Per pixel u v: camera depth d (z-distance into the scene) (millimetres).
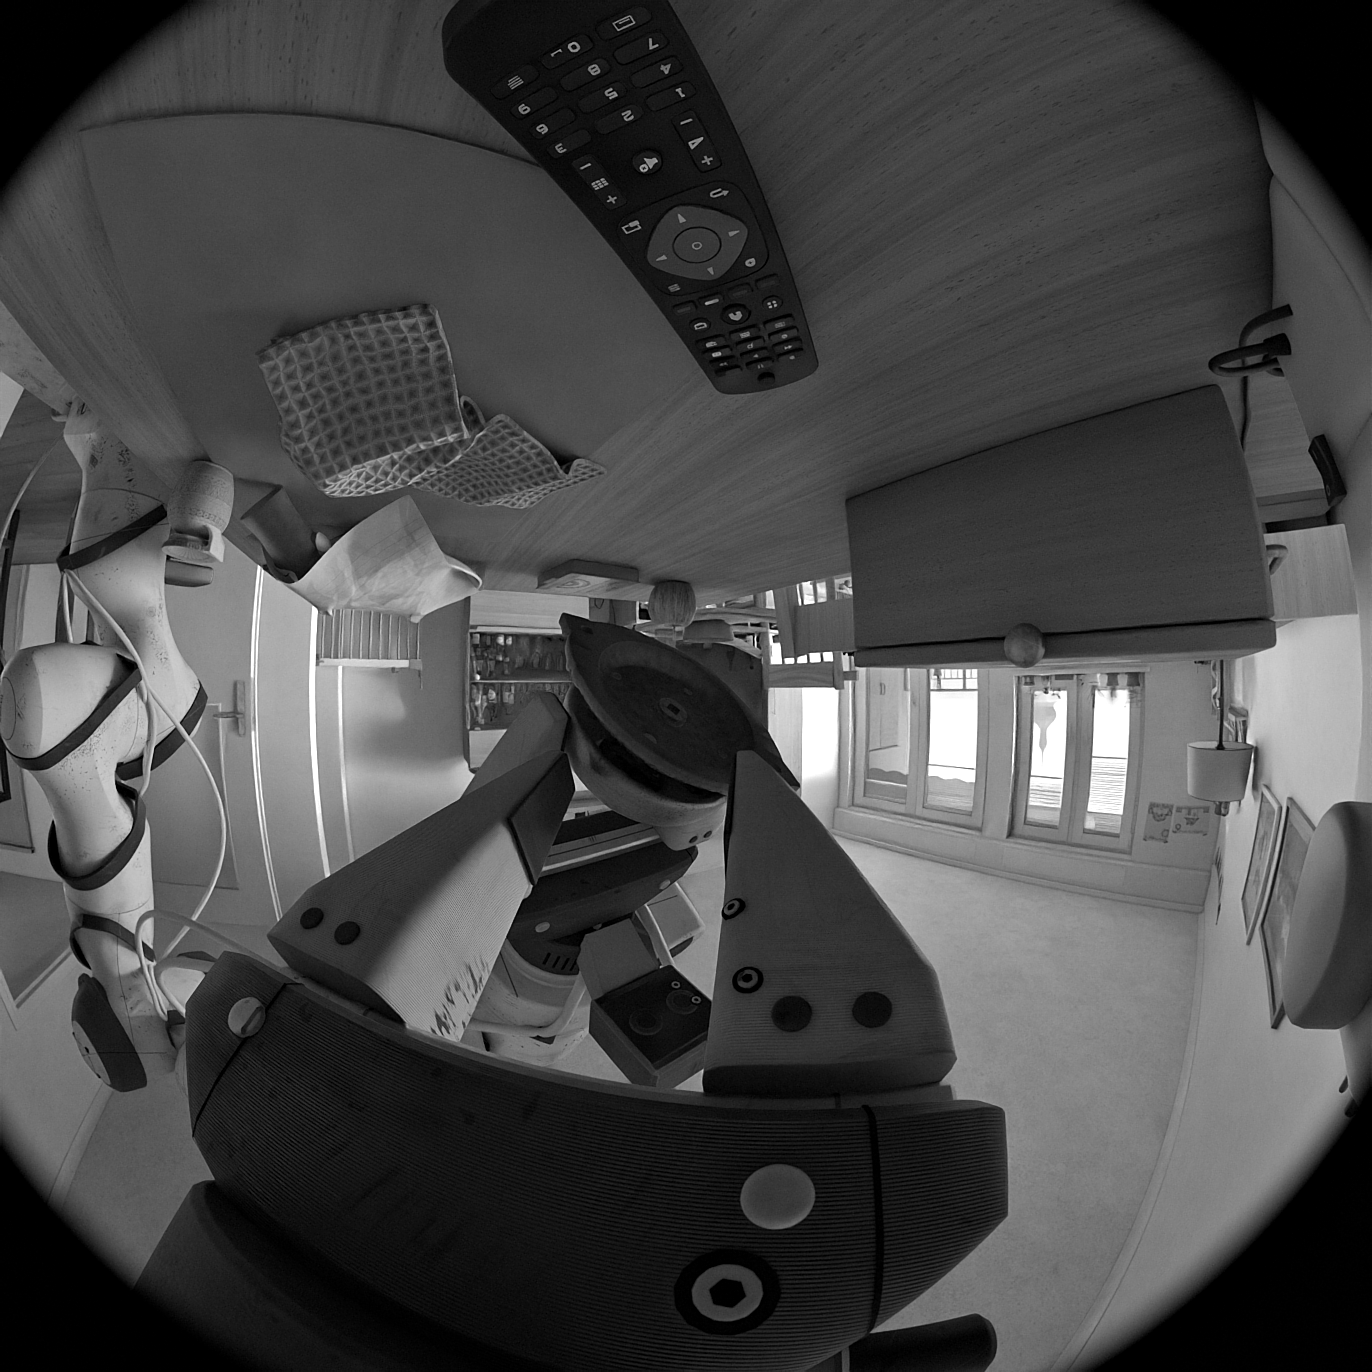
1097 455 187
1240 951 667
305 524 299
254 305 109
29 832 1271
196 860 1297
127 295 66
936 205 92
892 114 62
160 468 198
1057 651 222
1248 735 1170
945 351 170
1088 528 199
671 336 181
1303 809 452
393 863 70
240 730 1443
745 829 77
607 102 58
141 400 128
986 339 154
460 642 3044
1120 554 183
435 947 60
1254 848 816
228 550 1426
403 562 371
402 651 2836
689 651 3620
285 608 1676
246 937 1439
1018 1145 794
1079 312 116
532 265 132
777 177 94
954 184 81
